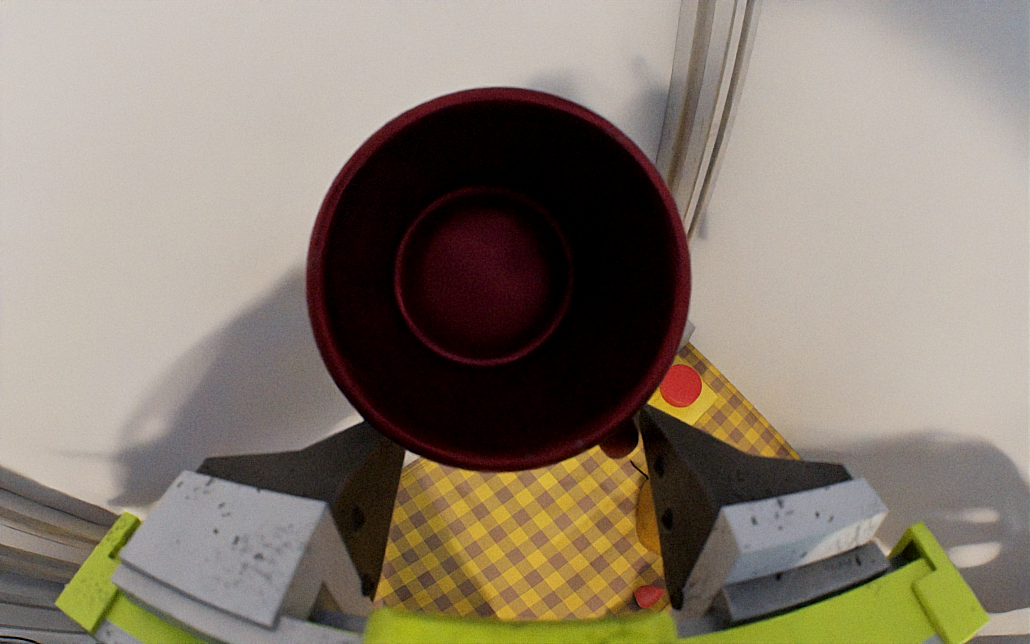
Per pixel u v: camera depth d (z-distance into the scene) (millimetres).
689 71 235
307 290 87
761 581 56
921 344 203
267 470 76
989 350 147
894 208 186
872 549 54
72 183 83
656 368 99
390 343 133
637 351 108
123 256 116
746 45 206
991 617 142
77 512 153
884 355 240
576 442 98
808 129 216
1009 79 74
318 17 112
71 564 124
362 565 79
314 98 135
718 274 379
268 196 150
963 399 176
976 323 153
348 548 73
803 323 310
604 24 188
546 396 128
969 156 119
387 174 99
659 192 94
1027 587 107
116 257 114
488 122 97
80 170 84
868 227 212
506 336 170
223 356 185
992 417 152
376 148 85
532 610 334
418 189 137
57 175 77
